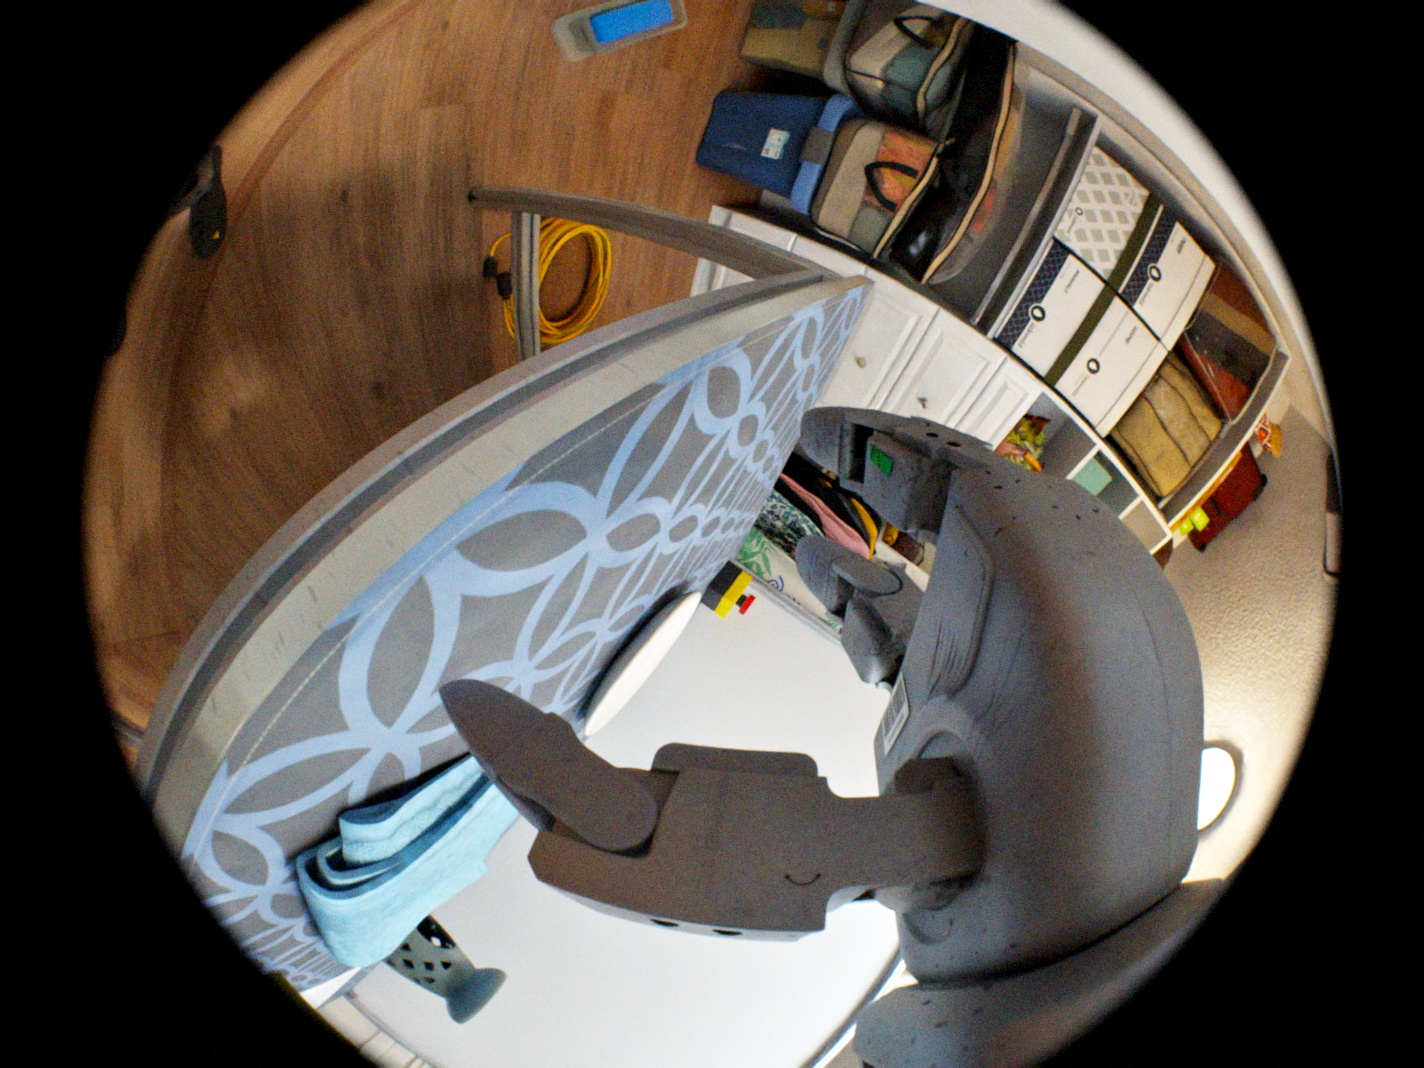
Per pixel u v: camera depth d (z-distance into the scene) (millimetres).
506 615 128
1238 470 404
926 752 54
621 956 330
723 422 213
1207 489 538
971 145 439
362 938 53
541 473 102
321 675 55
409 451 98
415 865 87
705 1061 183
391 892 71
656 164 763
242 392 280
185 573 226
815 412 134
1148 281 416
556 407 107
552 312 896
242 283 174
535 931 324
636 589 267
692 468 216
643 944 352
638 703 601
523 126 420
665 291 1240
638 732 573
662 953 346
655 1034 224
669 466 184
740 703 639
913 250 736
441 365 702
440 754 130
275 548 65
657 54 428
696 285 1336
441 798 122
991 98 303
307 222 224
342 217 280
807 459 1976
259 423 344
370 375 546
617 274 993
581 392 113
